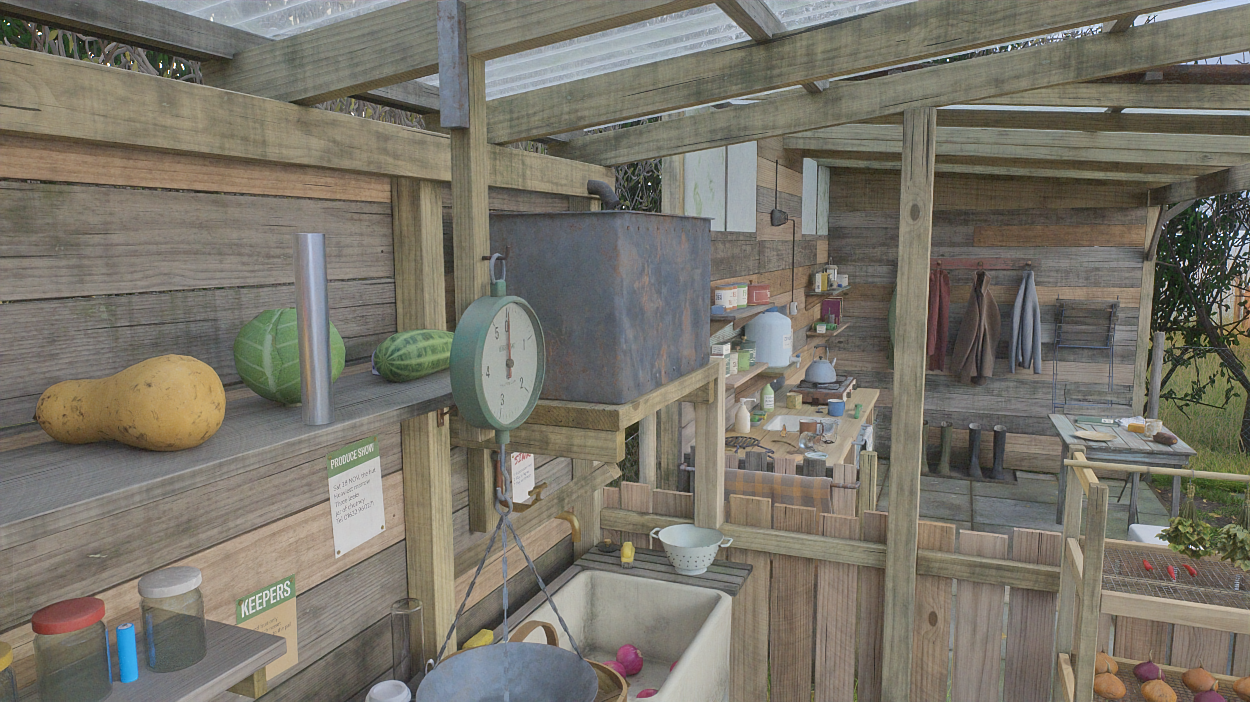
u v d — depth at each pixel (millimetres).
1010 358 6092
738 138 2218
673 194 3207
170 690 966
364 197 1601
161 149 1081
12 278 1014
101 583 1139
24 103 905
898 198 6388
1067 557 1958
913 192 2051
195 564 1280
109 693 960
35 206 1035
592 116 1721
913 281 2077
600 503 2559
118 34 1146
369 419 1125
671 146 2293
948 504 5551
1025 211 6058
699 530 2414
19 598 1039
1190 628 2003
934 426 6494
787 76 1558
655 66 1655
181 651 1058
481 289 1197
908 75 2036
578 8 1068
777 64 1562
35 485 807
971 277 6255
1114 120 3146
